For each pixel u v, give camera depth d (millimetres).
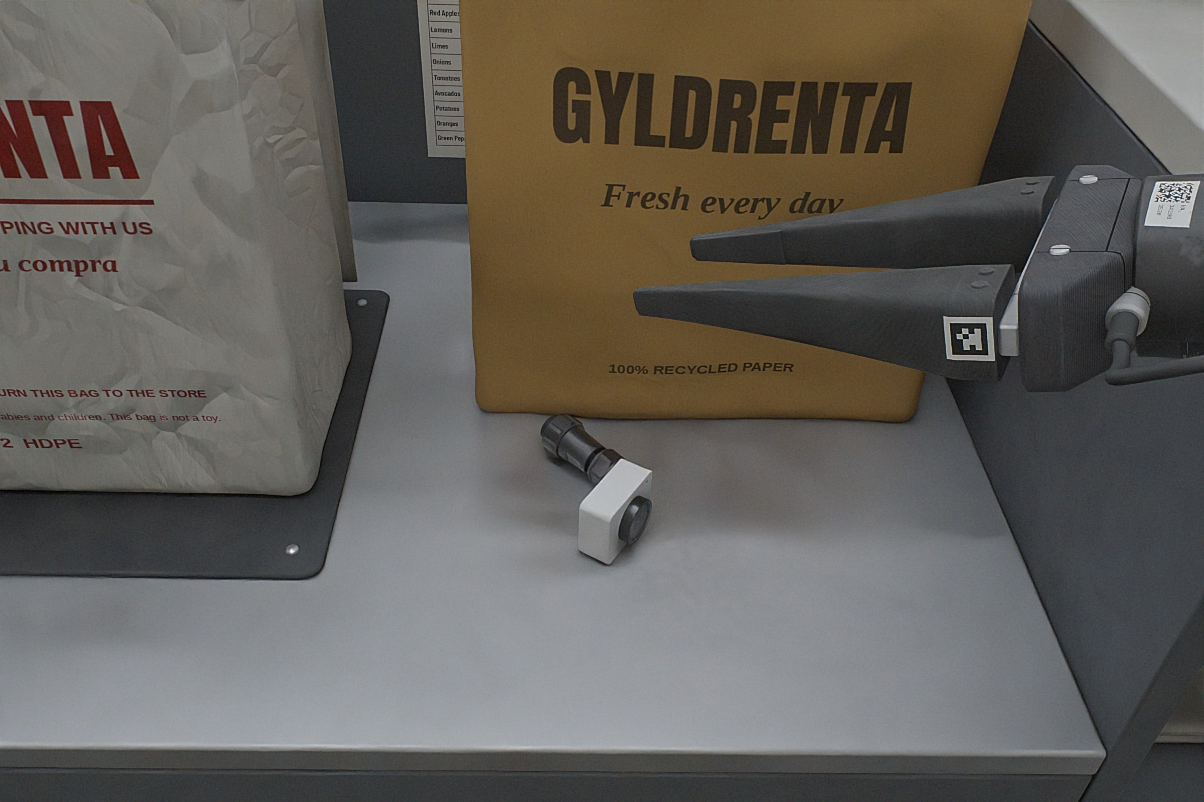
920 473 708
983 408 721
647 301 393
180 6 477
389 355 787
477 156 615
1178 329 311
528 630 595
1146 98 524
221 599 604
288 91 630
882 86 592
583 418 739
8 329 576
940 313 313
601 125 610
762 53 576
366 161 941
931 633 604
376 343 792
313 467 658
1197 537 475
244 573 615
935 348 320
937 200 390
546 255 658
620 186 632
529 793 561
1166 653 498
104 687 556
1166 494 500
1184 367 269
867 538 660
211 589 610
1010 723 560
